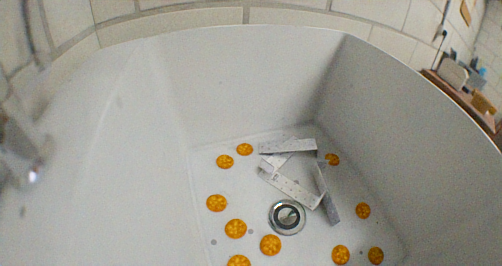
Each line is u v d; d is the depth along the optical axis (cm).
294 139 52.4
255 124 50.2
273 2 33.8
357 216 35.0
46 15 9.4
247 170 43.9
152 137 22.0
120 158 12.0
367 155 40.8
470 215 13.9
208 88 38.1
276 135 53.4
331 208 34.4
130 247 8.7
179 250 17.4
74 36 17.0
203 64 34.2
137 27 27.5
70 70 17.0
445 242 17.1
